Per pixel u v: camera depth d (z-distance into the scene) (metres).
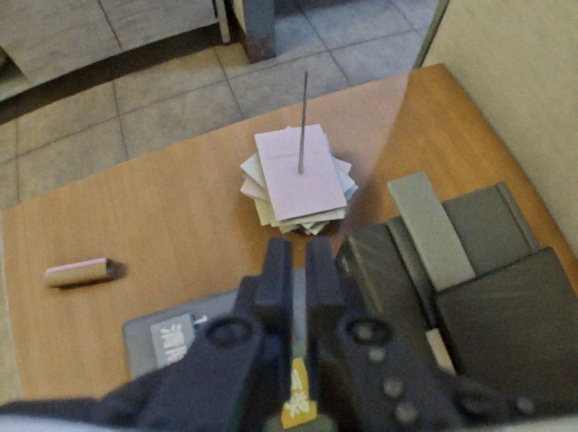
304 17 1.632
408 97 0.352
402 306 0.174
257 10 1.256
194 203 0.301
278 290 0.071
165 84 1.451
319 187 0.261
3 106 1.413
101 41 1.241
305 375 0.200
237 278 0.276
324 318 0.068
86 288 0.270
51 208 0.297
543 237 0.294
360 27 1.612
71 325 0.257
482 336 0.160
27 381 0.238
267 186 0.257
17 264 0.275
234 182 0.309
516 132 0.318
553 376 0.151
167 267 0.279
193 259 0.282
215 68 1.488
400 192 0.193
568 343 0.157
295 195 0.257
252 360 0.055
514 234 0.190
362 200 0.305
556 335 0.159
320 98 0.348
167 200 0.302
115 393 0.051
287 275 0.081
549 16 0.234
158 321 0.214
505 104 0.318
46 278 0.254
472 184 0.313
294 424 0.189
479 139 0.334
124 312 0.263
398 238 0.189
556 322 0.162
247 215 0.298
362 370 0.051
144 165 0.315
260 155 0.265
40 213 0.294
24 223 0.290
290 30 1.591
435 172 0.317
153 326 0.209
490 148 0.330
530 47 0.264
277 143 0.270
